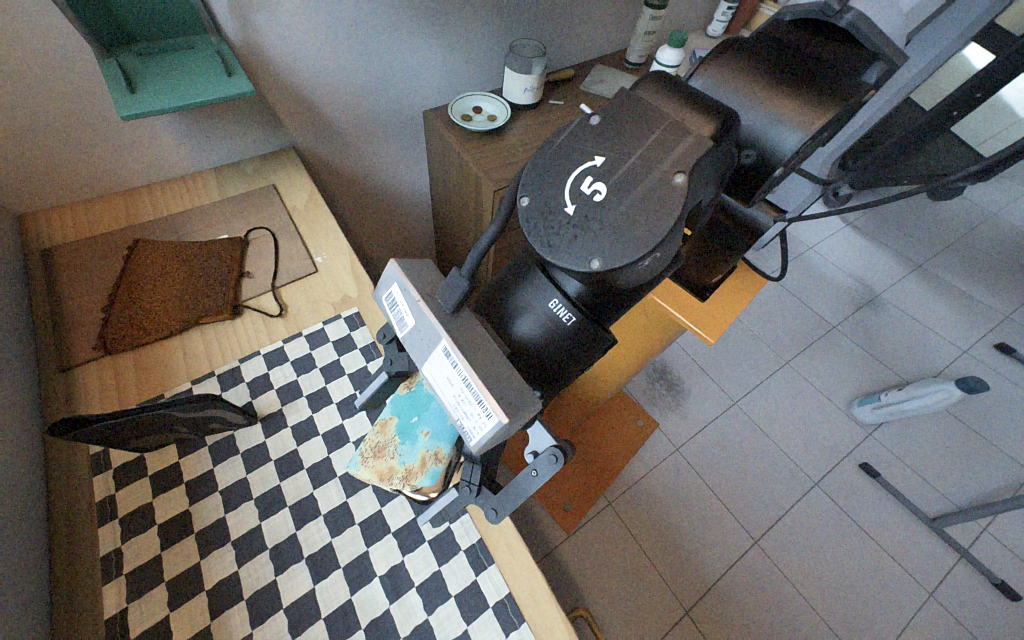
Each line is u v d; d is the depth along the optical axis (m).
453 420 0.151
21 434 0.410
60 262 0.533
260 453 0.424
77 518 0.390
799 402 1.370
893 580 1.120
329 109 0.683
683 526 1.145
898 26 0.156
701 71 0.167
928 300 1.638
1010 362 1.506
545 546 1.096
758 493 1.206
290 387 0.463
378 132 0.768
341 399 0.460
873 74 0.163
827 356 1.473
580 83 0.857
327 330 0.506
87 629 0.351
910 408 1.173
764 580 1.092
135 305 0.496
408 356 0.240
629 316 0.635
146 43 0.501
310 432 0.438
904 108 2.008
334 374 0.475
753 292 0.533
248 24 0.543
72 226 0.570
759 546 1.134
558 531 1.117
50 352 0.473
